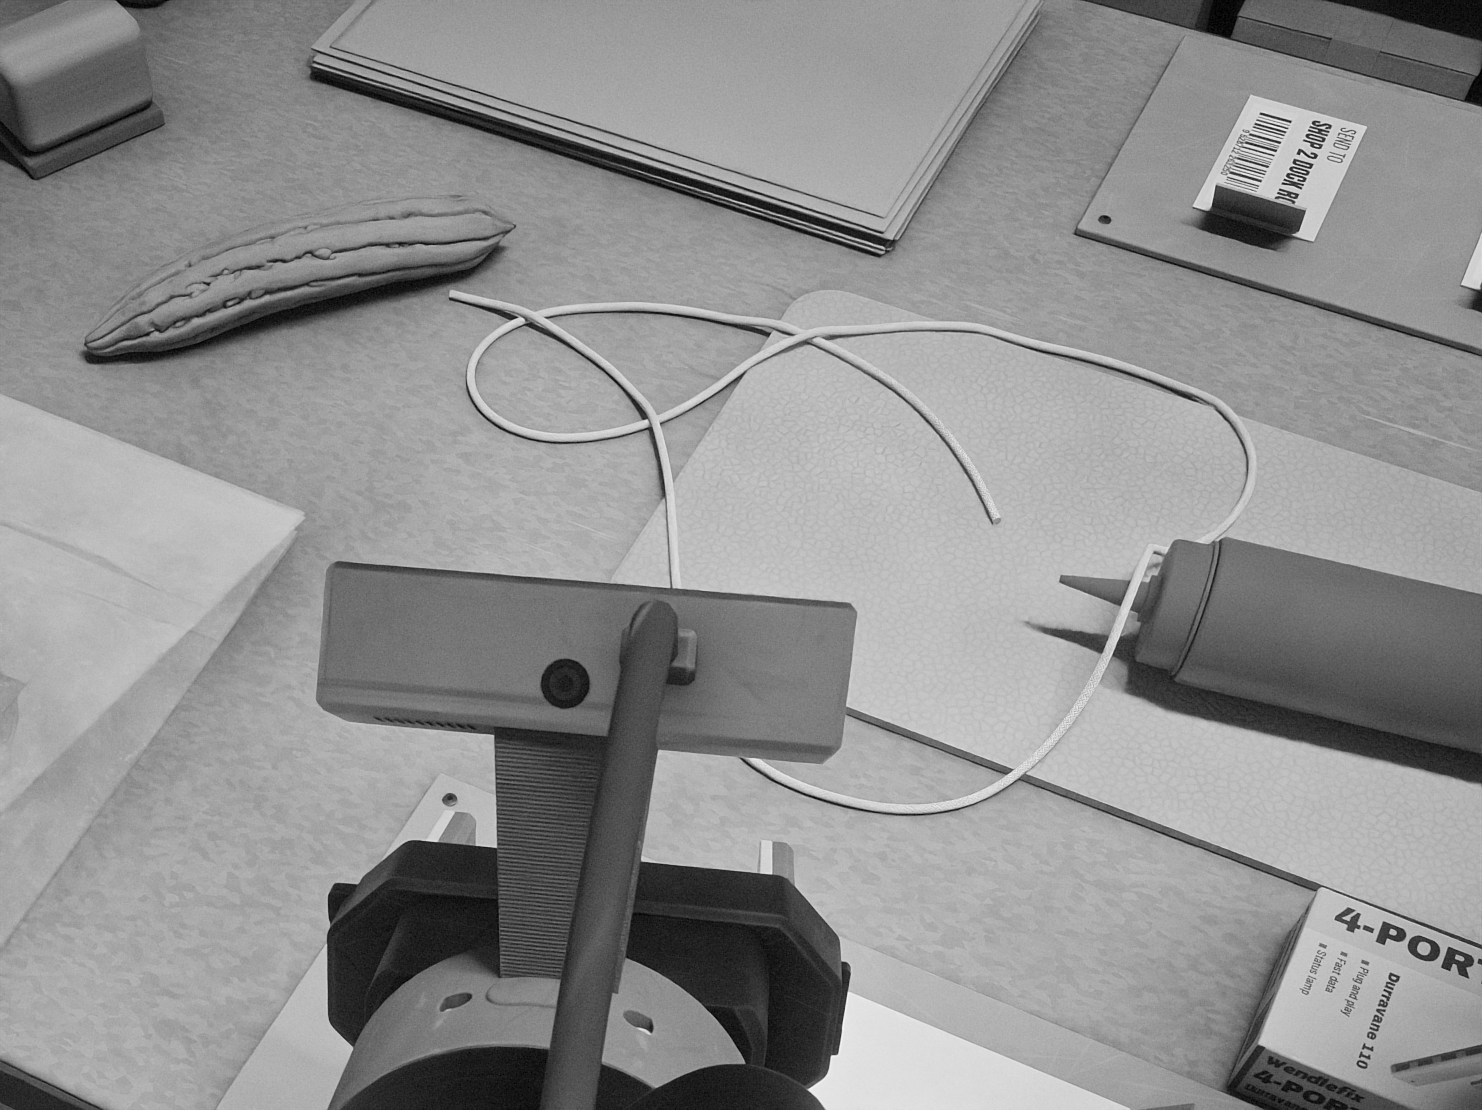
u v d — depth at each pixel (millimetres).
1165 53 866
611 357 773
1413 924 593
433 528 728
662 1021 332
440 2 877
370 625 303
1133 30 875
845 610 293
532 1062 306
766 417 747
